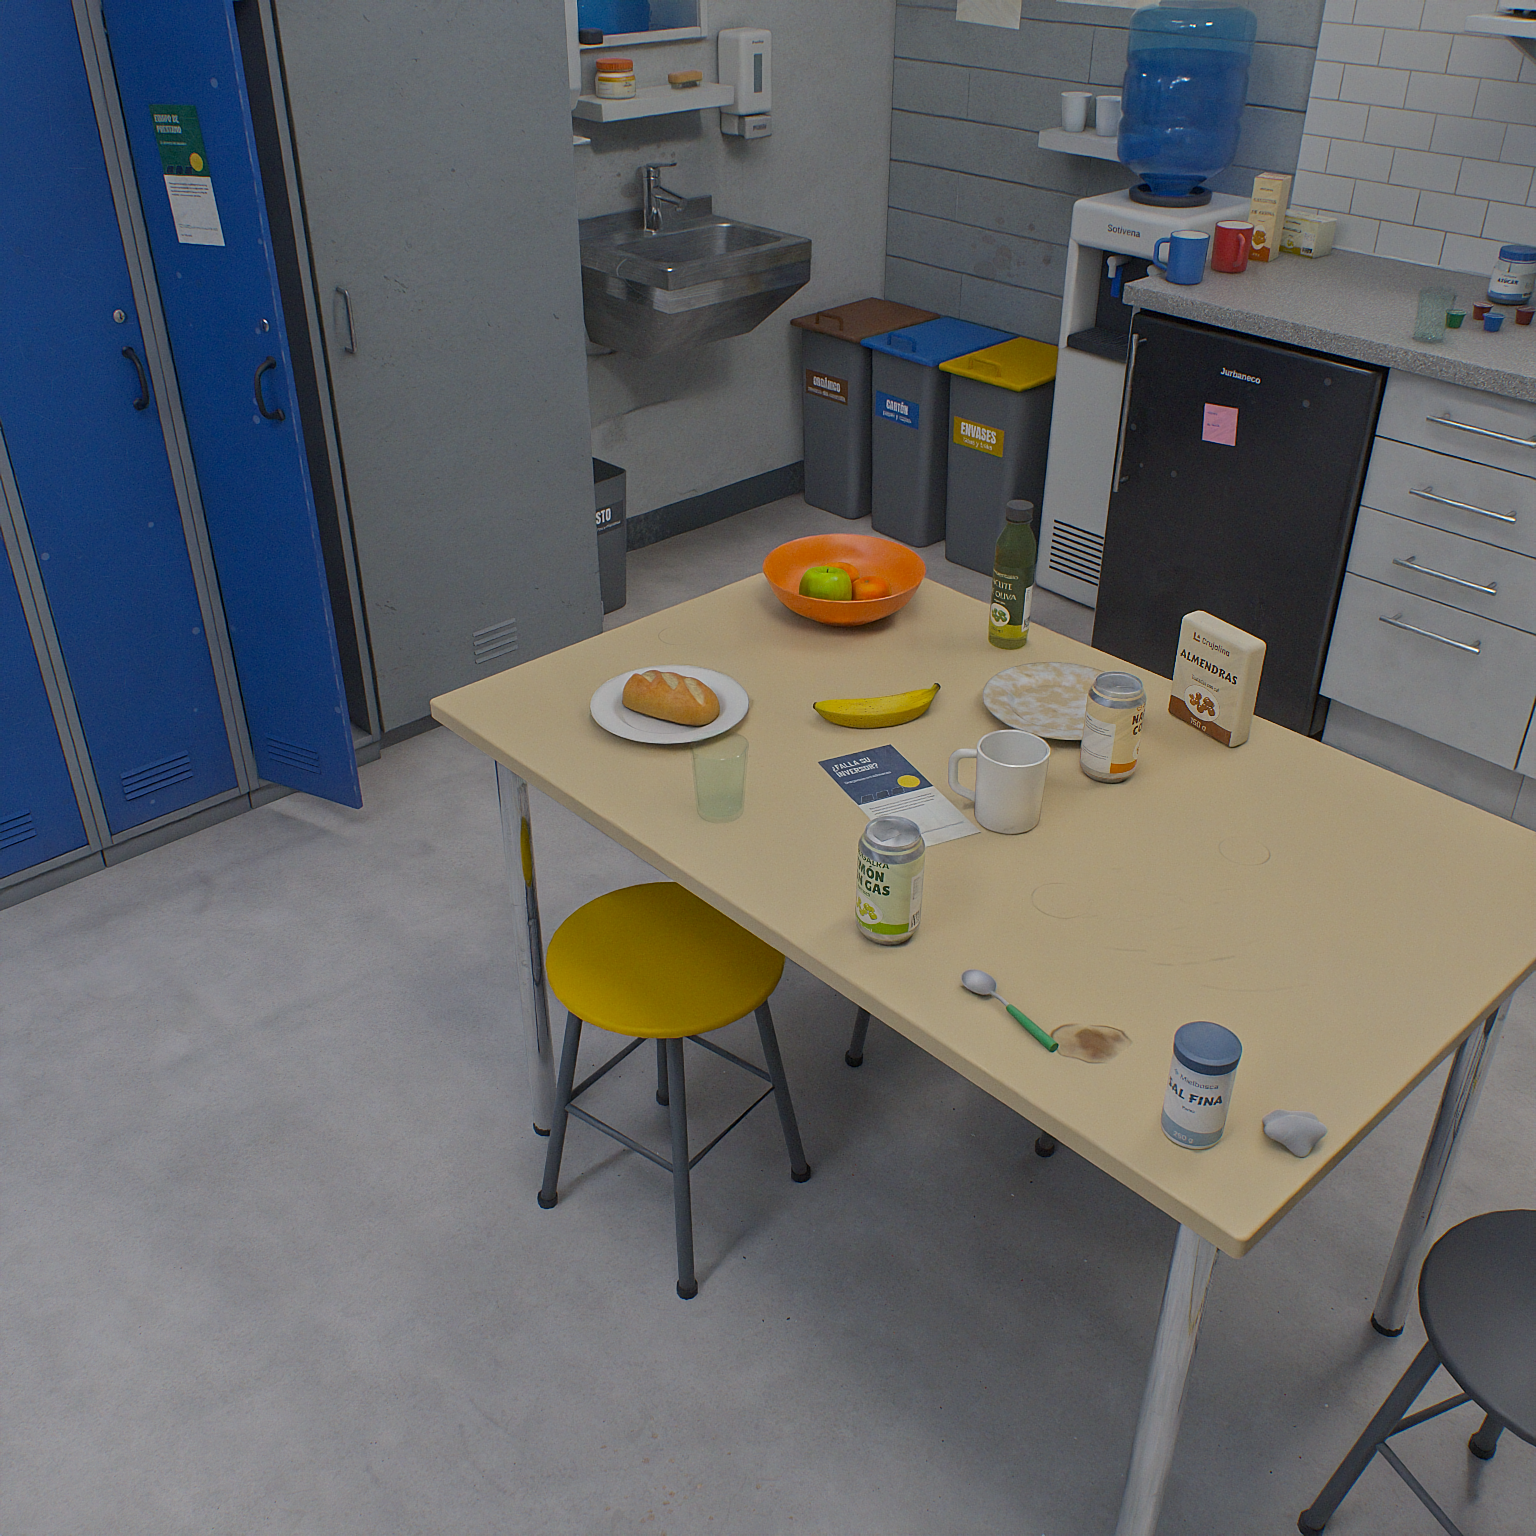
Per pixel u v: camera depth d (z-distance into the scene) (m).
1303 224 3.344
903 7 4.086
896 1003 1.463
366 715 3.209
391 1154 2.305
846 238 4.308
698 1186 2.253
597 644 2.099
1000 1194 2.241
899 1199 2.232
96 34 2.354
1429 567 2.938
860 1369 1.987
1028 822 1.701
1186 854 1.675
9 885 2.798
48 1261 2.132
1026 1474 1.861
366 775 3.219
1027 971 1.504
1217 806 1.757
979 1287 2.099
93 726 2.789
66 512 2.606
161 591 2.779
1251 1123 1.329
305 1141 2.327
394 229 2.817
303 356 2.833
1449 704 3.009
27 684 2.675
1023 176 3.997
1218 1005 1.462
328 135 2.664
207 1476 1.856
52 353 2.491
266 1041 2.517
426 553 3.142
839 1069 2.465
